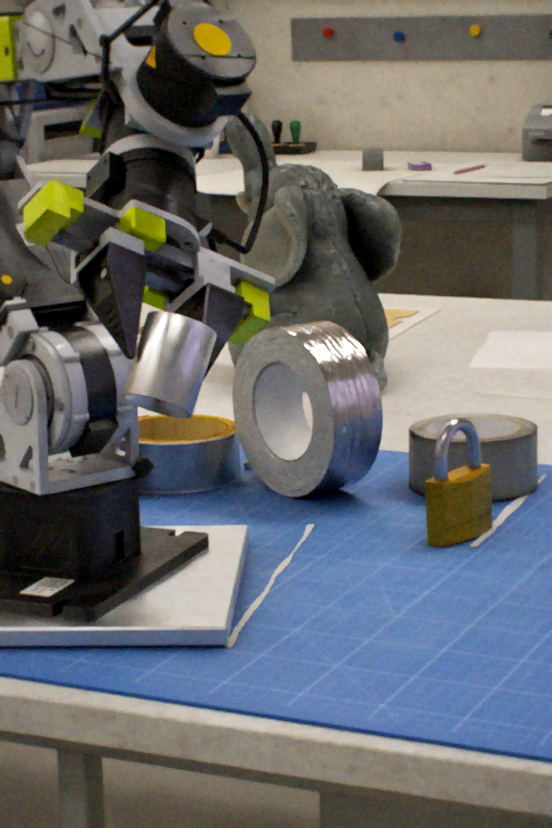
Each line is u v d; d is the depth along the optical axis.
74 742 1.207
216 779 2.861
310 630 1.222
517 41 4.448
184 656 1.180
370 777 1.045
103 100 1.157
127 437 1.284
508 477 1.509
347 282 1.951
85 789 1.223
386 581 1.317
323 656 1.174
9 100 1.337
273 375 1.554
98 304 1.053
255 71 4.736
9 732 1.226
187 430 1.641
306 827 2.692
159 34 1.093
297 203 1.926
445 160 4.352
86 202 1.073
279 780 1.152
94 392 1.236
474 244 4.600
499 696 1.102
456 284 4.640
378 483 1.573
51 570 1.265
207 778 2.866
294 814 2.735
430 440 1.513
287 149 4.572
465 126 4.547
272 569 1.350
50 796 2.815
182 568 1.310
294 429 1.576
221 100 1.079
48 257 1.288
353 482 1.535
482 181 3.844
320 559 1.371
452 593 1.288
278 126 4.619
